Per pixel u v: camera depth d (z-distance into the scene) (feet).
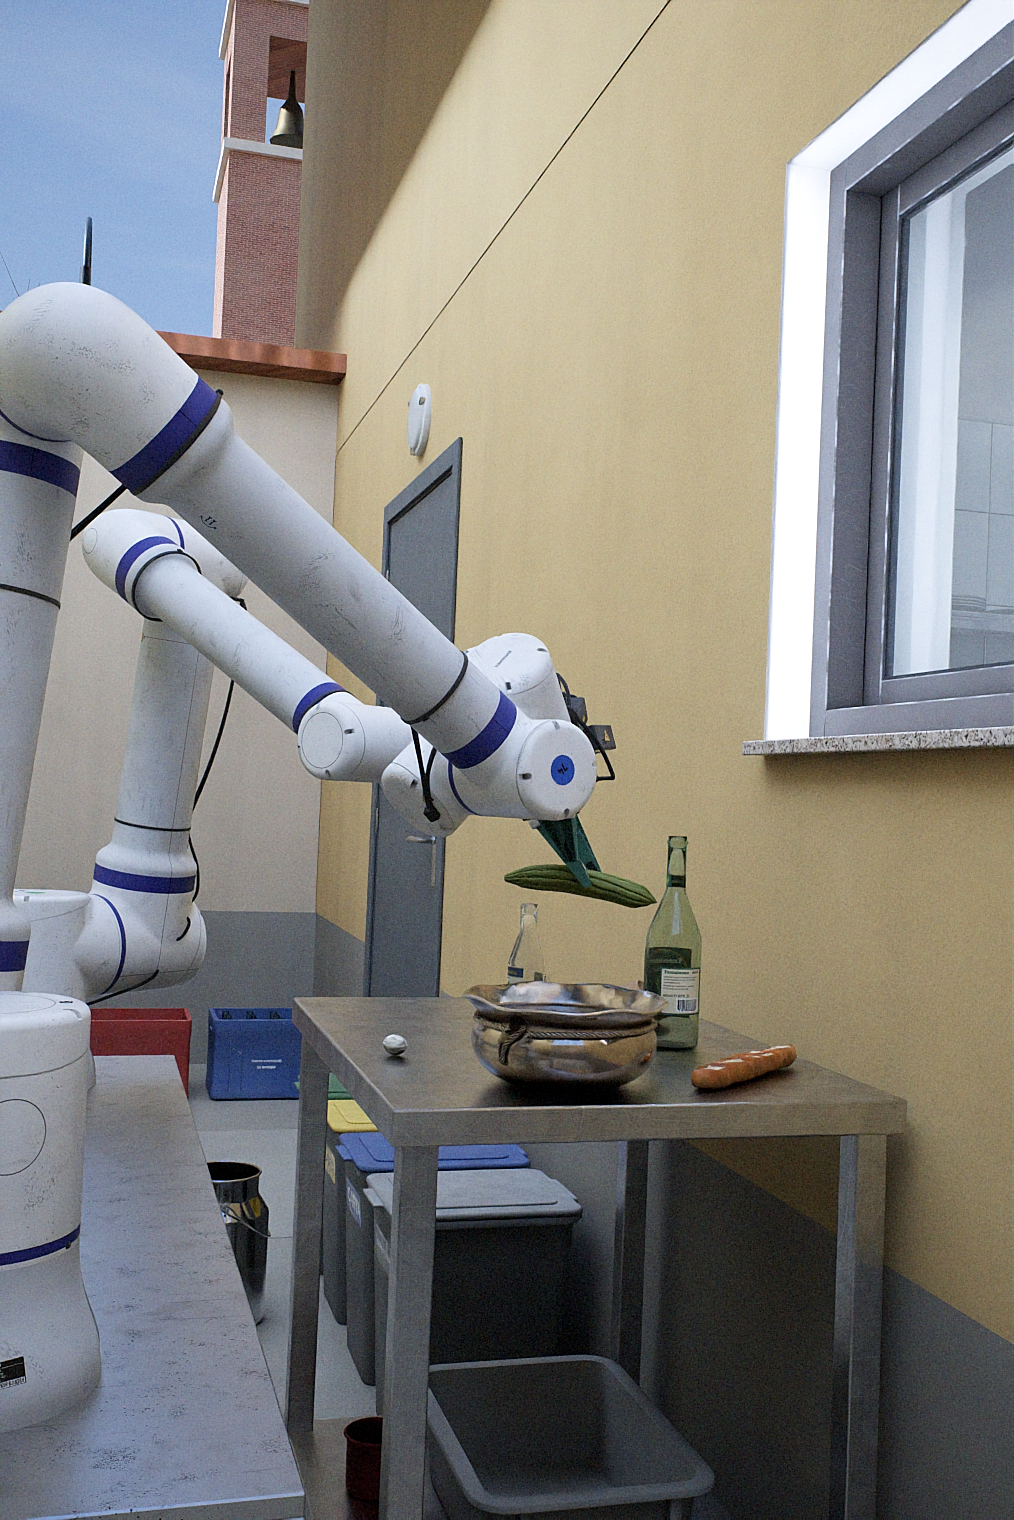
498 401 12.002
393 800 5.132
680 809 7.857
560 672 10.031
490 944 11.454
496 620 11.738
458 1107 4.979
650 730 8.340
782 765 6.711
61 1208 3.526
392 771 5.007
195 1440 3.332
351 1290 9.876
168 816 7.401
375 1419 6.826
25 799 4.198
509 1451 6.969
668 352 8.347
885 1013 5.748
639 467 8.717
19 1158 3.421
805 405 6.993
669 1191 7.754
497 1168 9.564
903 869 5.669
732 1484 6.868
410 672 4.418
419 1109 4.935
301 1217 7.250
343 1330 10.372
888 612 6.738
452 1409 6.917
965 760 5.299
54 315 3.757
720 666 7.436
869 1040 5.856
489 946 11.480
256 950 20.154
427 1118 4.937
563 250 10.431
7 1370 3.359
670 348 8.320
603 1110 5.111
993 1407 4.966
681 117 8.328
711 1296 7.185
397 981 14.860
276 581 4.213
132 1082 7.217
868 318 6.903
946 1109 5.314
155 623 7.329
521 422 11.293
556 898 9.881
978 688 5.987
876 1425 5.443
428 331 14.847
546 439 10.619
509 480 11.554
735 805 7.183
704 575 7.691
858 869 6.001
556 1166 9.606
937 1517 5.255
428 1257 4.983
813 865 6.377
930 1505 5.300
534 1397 7.031
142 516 7.042
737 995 7.061
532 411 11.010
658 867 8.124
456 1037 6.397
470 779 4.731
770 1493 6.496
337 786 19.120
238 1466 3.214
